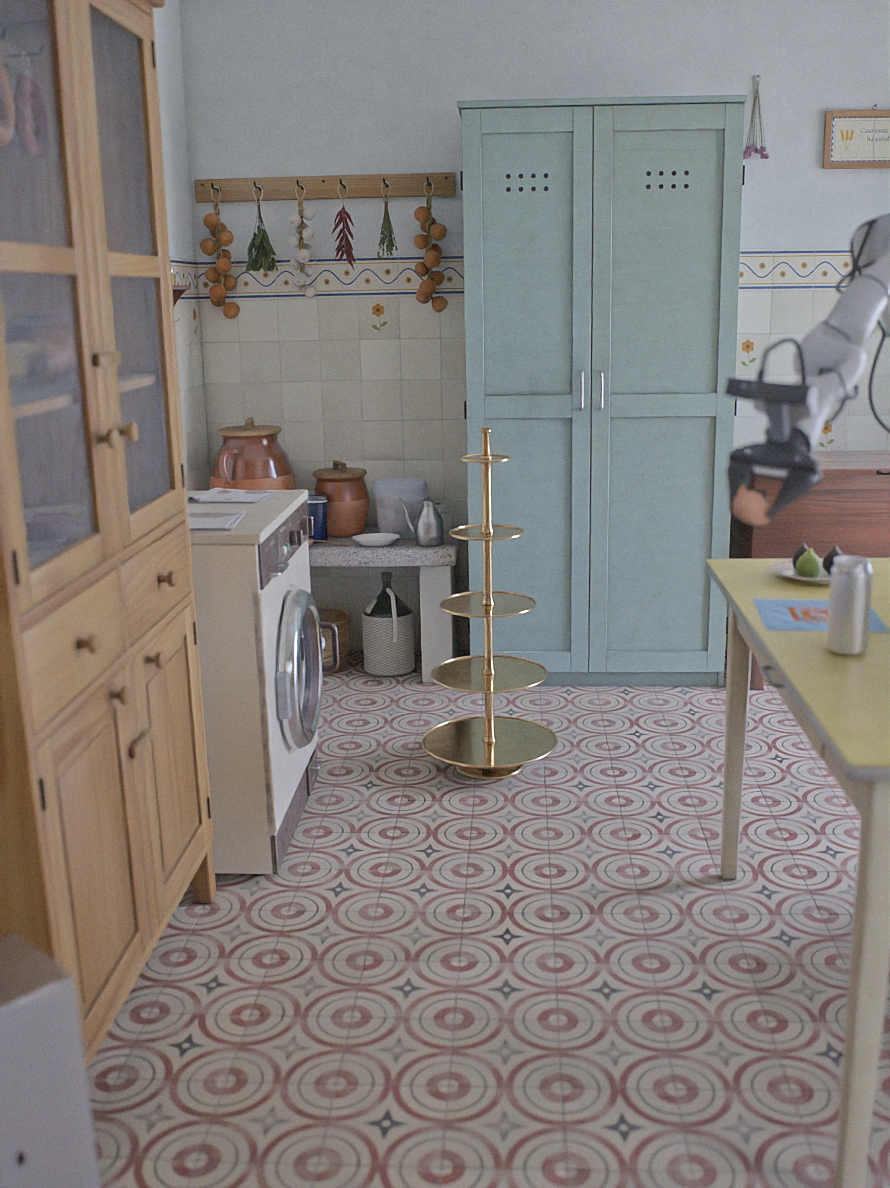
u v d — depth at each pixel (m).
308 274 4.146
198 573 2.586
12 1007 1.276
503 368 3.826
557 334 3.790
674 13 3.947
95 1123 1.951
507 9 3.971
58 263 1.779
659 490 3.901
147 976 2.384
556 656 4.055
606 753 3.506
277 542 2.745
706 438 3.850
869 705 1.693
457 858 2.870
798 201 4.080
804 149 4.035
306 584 3.141
